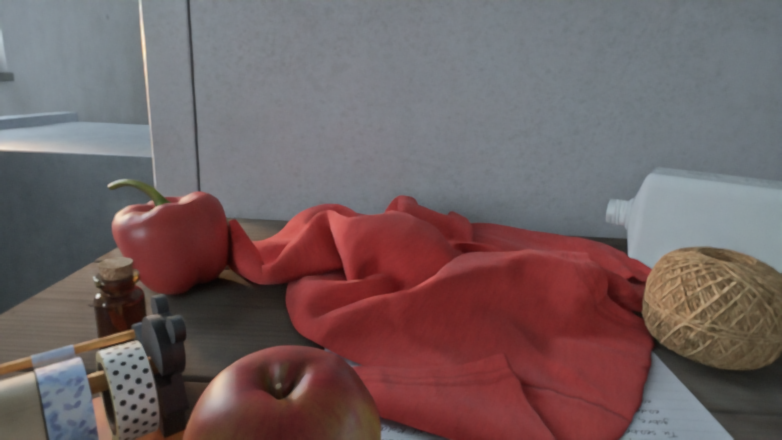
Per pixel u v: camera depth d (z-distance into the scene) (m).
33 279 0.765
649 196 0.421
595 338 0.315
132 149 0.756
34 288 0.769
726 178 0.418
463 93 0.574
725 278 0.272
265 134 0.594
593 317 0.328
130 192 0.722
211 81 0.579
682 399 0.259
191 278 0.344
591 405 0.245
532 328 0.319
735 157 0.584
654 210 0.421
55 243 0.747
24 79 1.639
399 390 0.243
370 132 0.589
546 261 0.347
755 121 0.572
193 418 0.149
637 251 0.435
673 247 0.418
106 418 0.210
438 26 0.555
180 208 0.337
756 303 0.264
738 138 0.578
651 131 0.579
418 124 0.585
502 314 0.324
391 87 0.574
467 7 0.549
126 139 0.863
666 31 0.549
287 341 0.300
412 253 0.365
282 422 0.141
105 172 0.715
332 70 0.571
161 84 0.582
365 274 0.361
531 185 0.600
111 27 2.103
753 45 0.550
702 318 0.275
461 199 0.608
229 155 0.602
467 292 0.323
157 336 0.194
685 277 0.285
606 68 0.562
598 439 0.223
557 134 0.583
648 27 0.549
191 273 0.342
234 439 0.137
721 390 0.270
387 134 0.589
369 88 0.576
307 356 0.167
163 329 0.197
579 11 0.547
